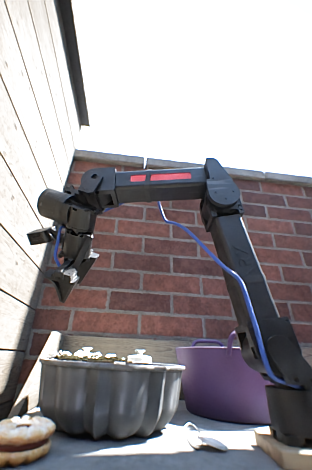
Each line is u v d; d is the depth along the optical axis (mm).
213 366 461
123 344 696
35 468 225
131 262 852
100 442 301
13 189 531
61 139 843
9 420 265
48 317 735
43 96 653
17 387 645
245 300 326
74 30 777
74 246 448
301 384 276
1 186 481
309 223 1035
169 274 848
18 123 528
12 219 538
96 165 1043
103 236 887
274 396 296
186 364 509
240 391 434
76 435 313
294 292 874
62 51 776
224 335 773
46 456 253
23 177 575
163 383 337
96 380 305
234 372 444
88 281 802
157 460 254
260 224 1001
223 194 408
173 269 859
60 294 467
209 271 872
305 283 897
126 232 906
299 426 269
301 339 797
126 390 307
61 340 654
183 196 474
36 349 692
